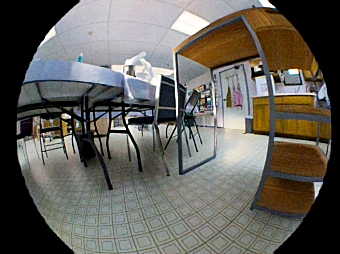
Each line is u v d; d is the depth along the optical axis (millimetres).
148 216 362
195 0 692
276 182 346
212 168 803
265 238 109
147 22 1215
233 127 3056
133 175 744
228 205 383
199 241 221
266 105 1614
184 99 1076
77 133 935
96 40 1277
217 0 592
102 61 2195
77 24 523
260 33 194
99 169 788
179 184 627
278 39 159
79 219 218
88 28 816
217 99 3412
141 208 411
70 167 706
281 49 210
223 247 165
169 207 426
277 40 170
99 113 1663
